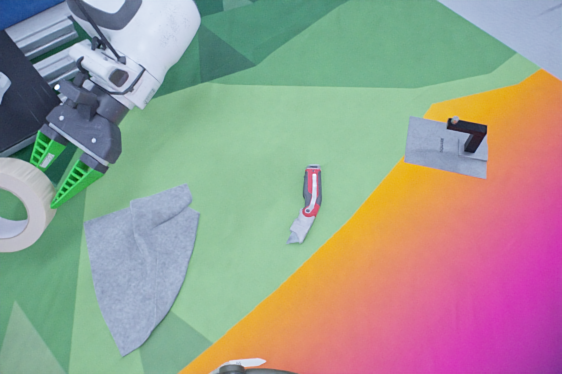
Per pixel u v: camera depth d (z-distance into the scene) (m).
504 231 0.828
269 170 0.883
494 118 0.963
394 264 0.791
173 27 0.662
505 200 0.861
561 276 0.787
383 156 0.907
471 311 0.752
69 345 0.710
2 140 0.848
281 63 1.031
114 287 0.756
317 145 0.916
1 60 0.952
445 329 0.736
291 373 0.476
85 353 0.704
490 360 0.713
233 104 0.966
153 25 0.652
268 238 0.810
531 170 0.898
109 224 0.814
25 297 0.746
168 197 0.837
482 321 0.744
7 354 0.701
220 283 0.766
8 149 0.875
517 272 0.788
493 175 0.890
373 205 0.849
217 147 0.908
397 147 0.919
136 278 0.765
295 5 1.134
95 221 0.817
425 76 1.021
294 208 0.842
